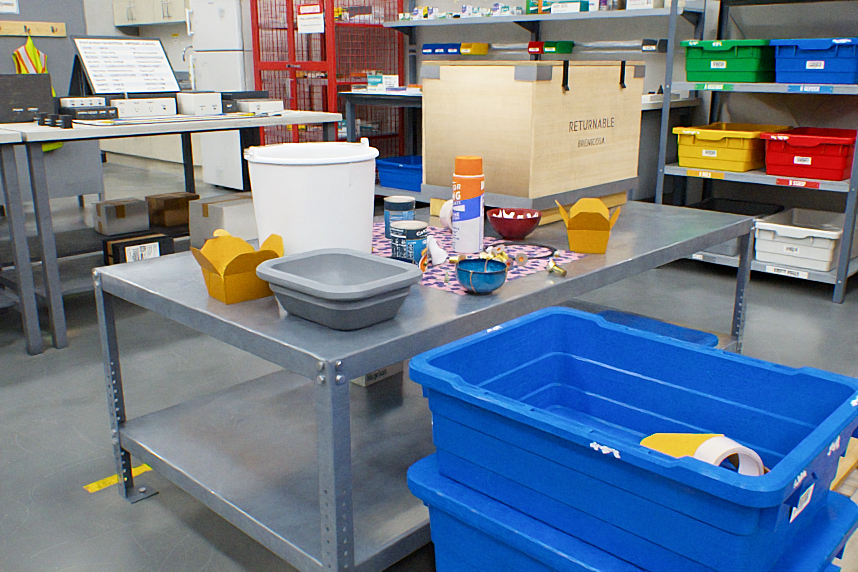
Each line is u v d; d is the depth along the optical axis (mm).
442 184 2540
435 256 1936
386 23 5886
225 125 3466
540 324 1518
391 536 1563
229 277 1618
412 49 6108
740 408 1320
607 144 2584
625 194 2806
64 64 5599
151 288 1755
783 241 3911
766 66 3944
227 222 3793
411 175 5728
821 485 1158
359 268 1656
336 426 1367
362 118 6678
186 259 2014
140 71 3818
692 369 1374
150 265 1954
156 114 3754
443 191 2537
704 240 2330
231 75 6617
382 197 6350
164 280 1819
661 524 1032
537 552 1145
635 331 1460
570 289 1842
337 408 1361
